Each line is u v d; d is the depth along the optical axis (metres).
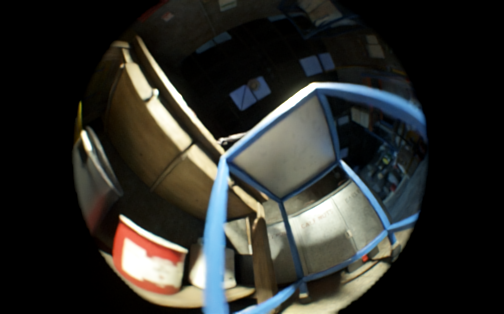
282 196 0.677
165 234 0.390
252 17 0.811
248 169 0.505
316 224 0.670
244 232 1.150
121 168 0.295
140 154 0.303
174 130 0.307
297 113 0.368
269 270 0.285
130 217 0.230
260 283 0.226
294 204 1.530
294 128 0.404
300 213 0.845
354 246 0.281
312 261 0.424
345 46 0.671
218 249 0.154
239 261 0.482
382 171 2.216
